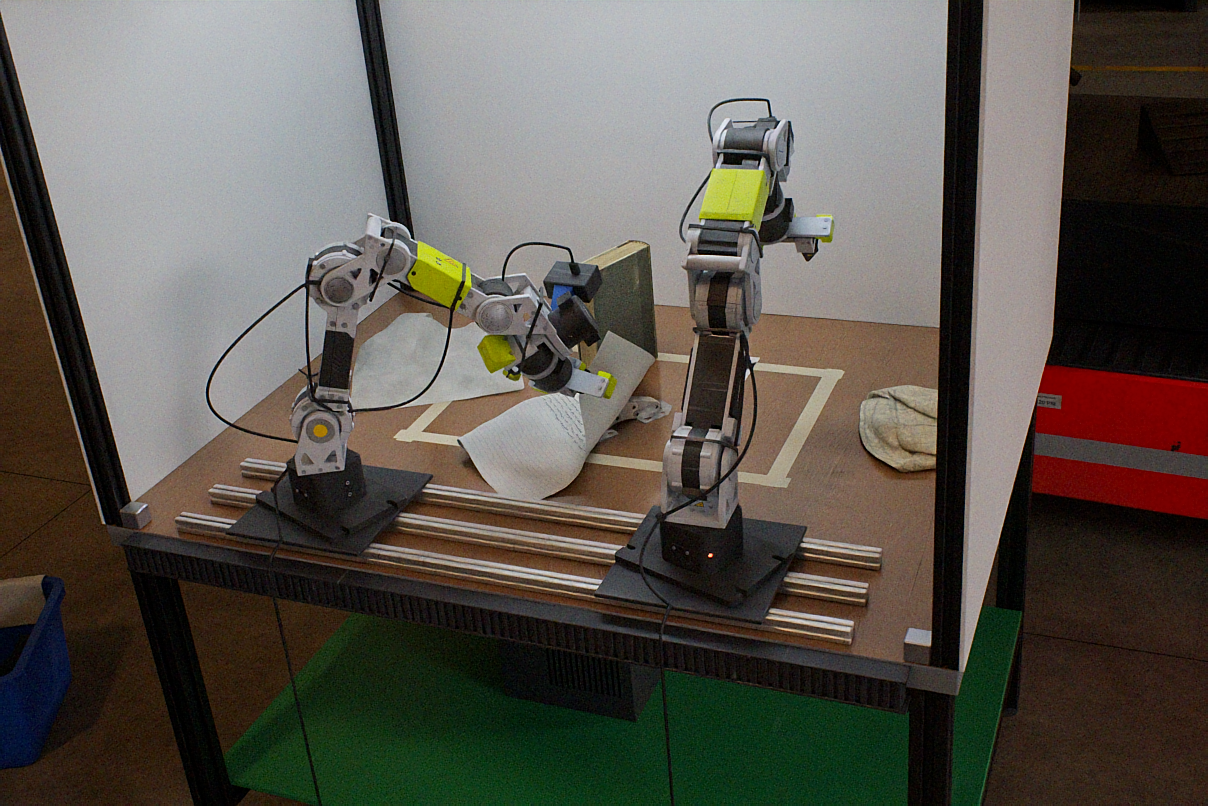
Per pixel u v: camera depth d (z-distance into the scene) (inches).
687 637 63.69
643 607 65.51
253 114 85.80
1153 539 116.88
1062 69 75.87
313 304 93.79
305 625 116.38
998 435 63.35
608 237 96.79
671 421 82.13
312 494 72.86
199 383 83.47
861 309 91.88
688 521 65.07
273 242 88.96
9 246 210.84
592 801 82.09
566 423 81.22
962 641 58.99
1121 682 101.25
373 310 100.94
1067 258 112.38
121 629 118.18
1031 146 64.56
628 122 92.39
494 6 92.42
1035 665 103.76
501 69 94.26
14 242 212.33
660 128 91.71
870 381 84.49
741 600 63.80
